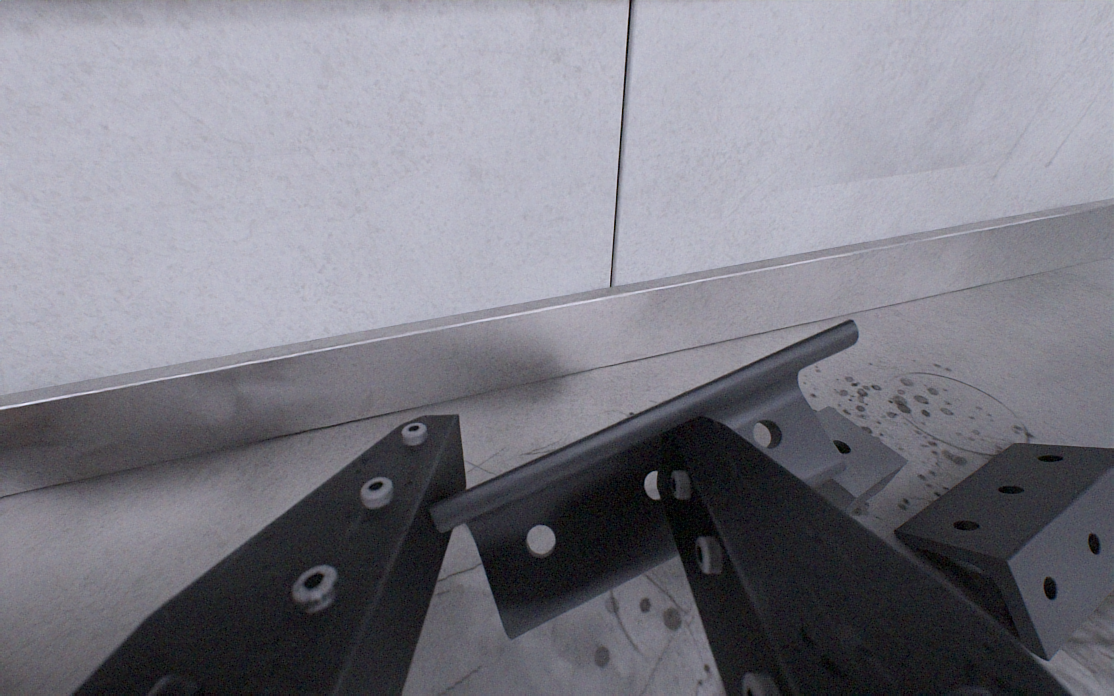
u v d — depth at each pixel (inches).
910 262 12.26
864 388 10.44
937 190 11.63
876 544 2.73
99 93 5.96
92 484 9.04
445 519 3.34
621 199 9.19
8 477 8.60
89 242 7.03
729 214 10.21
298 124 6.81
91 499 8.75
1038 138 11.45
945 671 2.01
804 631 2.19
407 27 6.43
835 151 9.92
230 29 5.92
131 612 6.98
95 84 5.90
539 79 7.35
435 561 3.55
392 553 2.71
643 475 4.67
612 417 10.02
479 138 7.67
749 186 9.87
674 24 7.36
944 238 12.00
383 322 9.50
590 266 10.09
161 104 6.21
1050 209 13.15
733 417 4.86
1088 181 13.19
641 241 10.00
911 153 10.57
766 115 8.88
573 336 10.44
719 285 10.72
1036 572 6.14
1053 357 11.13
